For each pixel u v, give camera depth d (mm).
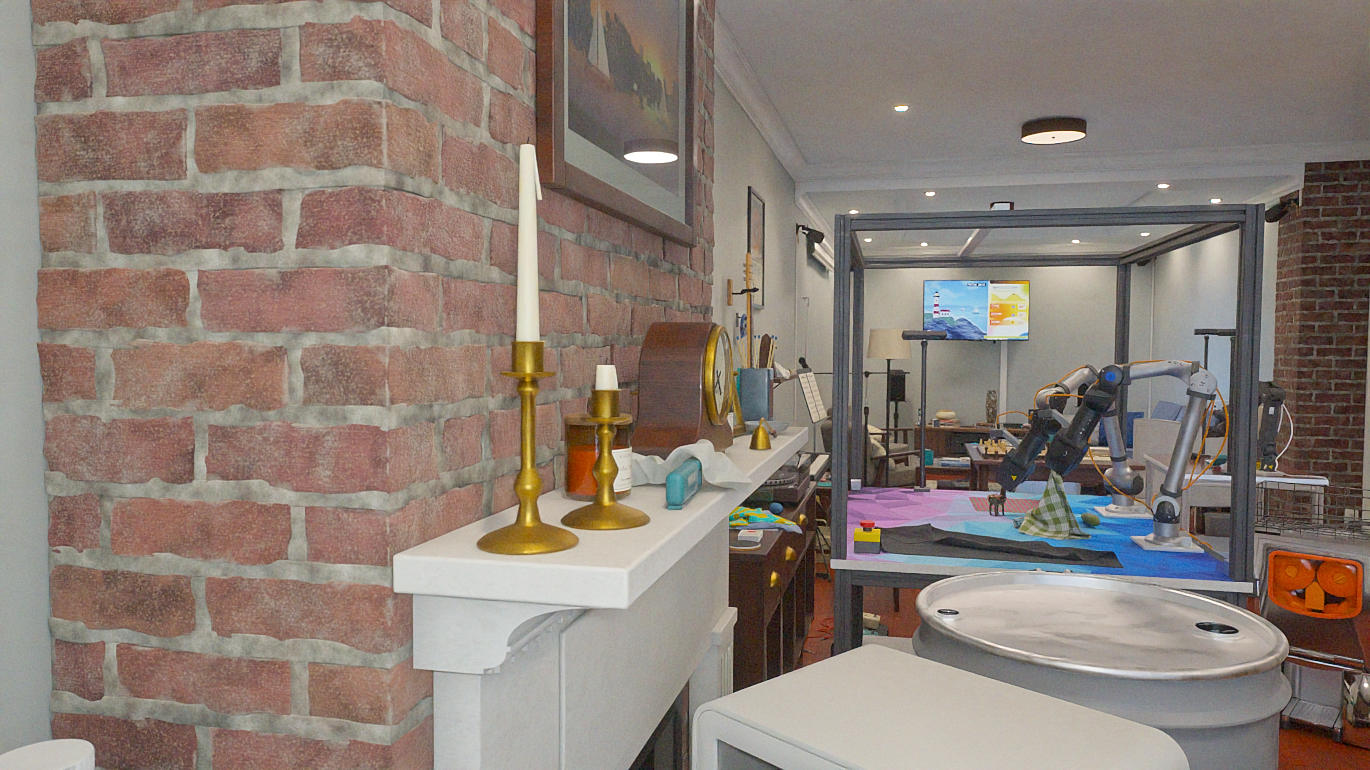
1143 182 6007
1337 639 3172
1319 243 5729
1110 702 1436
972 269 9929
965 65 4096
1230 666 1438
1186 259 8423
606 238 1376
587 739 1153
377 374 813
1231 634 1652
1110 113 4937
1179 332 8602
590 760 1165
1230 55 3956
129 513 879
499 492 1036
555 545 827
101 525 890
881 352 6165
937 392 10066
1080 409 2628
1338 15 3485
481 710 881
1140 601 1893
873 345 6215
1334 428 5752
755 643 2574
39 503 899
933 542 2562
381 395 812
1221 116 5002
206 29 838
